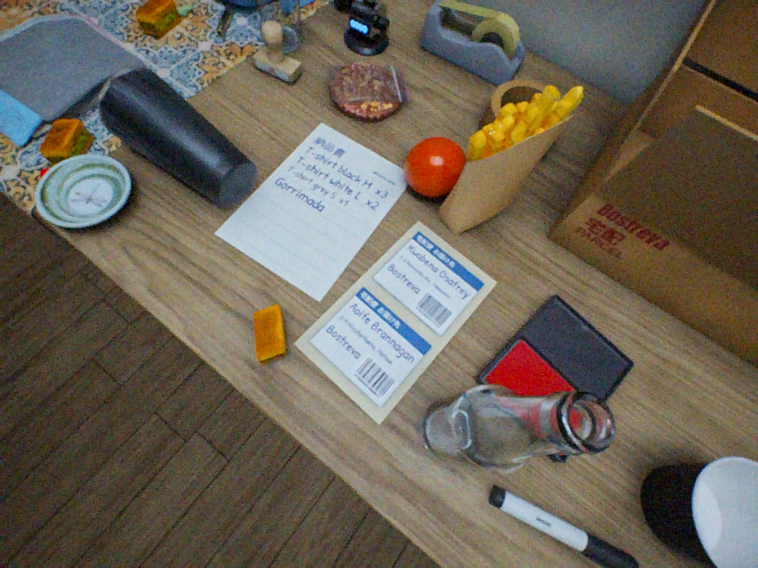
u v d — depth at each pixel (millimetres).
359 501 1064
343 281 425
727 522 354
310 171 476
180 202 445
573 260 460
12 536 969
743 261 335
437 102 540
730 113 467
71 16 522
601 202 385
